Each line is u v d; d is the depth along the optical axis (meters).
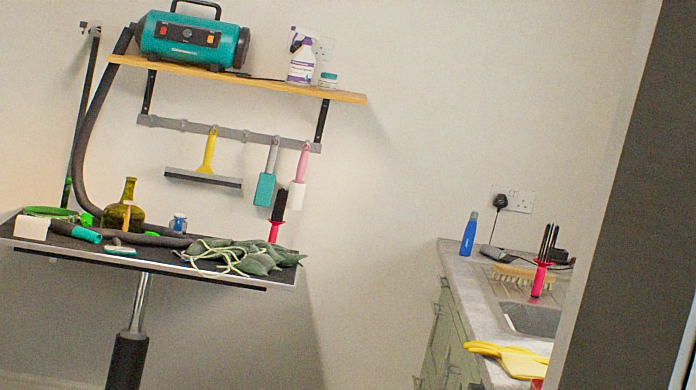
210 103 4.772
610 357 1.292
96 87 4.761
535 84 4.762
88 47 4.736
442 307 4.724
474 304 3.858
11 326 4.914
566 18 4.721
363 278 4.885
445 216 4.845
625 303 1.283
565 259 4.728
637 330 1.288
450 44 4.736
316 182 4.822
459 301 3.915
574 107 4.776
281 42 4.734
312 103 4.772
